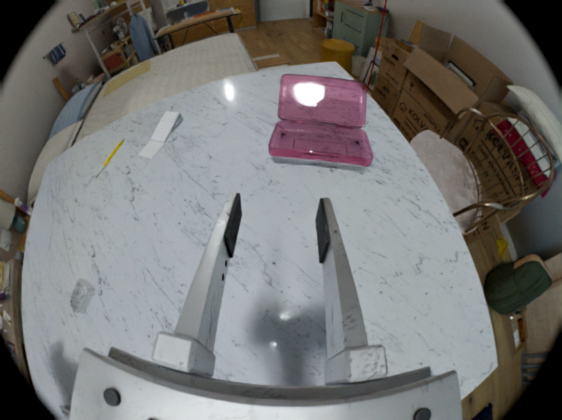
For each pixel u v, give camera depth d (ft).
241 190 1.337
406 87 4.239
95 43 5.657
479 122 2.657
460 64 3.135
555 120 1.110
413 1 3.552
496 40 1.967
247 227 1.226
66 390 0.638
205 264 0.272
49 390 0.567
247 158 1.450
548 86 1.202
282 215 1.249
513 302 2.344
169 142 1.589
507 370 2.058
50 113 3.722
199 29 8.756
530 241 2.747
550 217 2.051
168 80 3.038
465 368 0.720
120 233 1.244
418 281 1.022
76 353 0.825
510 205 1.454
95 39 5.564
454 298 0.944
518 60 1.688
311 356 0.901
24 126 2.607
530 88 1.743
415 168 1.361
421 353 0.834
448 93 2.939
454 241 1.101
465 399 2.113
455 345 0.811
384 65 4.633
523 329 2.321
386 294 1.012
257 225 1.229
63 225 1.302
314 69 1.986
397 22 4.752
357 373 0.165
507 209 1.417
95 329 0.934
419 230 1.156
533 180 1.668
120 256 1.169
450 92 2.893
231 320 1.000
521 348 2.187
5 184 2.049
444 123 3.530
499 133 1.958
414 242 1.126
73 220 1.317
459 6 2.291
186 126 1.660
